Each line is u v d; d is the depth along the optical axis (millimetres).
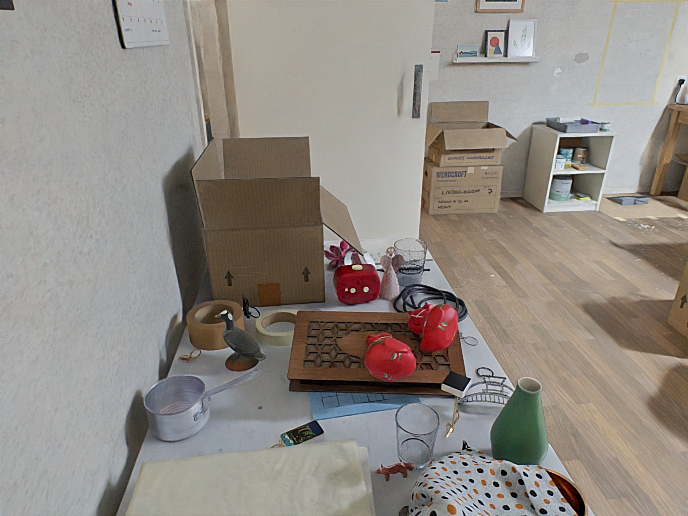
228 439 722
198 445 711
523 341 2209
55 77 544
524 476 536
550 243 3239
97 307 624
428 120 3809
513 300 2548
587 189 3937
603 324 2338
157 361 863
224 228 981
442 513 421
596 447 1646
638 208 3876
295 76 2130
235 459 643
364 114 2242
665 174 4107
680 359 2089
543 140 3744
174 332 982
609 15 3619
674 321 2302
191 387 781
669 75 3860
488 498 519
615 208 3876
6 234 441
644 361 2076
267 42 2057
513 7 3511
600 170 3695
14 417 441
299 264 1037
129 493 638
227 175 1282
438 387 816
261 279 1041
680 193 4085
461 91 3740
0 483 418
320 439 721
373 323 878
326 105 2201
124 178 741
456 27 3541
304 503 583
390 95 2222
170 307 961
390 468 649
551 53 3691
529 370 2019
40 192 501
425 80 2216
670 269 2880
